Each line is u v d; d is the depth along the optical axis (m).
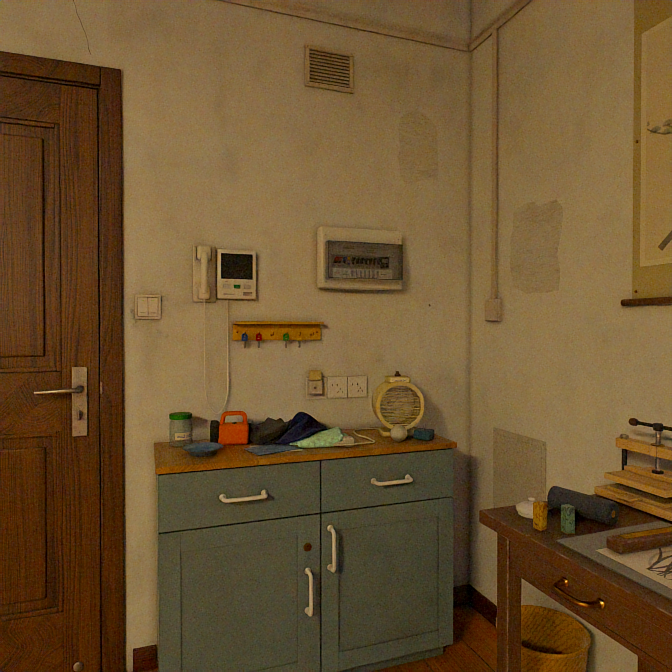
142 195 1.843
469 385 2.305
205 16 1.908
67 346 1.769
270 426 1.878
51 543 1.770
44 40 1.735
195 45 1.897
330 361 2.085
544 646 1.710
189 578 1.576
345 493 1.738
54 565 1.774
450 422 2.274
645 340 1.492
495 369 2.134
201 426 1.920
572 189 1.744
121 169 1.808
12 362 1.725
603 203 1.626
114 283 1.802
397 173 2.175
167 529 1.549
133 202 1.833
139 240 1.841
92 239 1.791
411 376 2.208
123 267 1.825
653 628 0.885
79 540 1.788
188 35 1.889
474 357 2.270
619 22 1.568
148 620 1.866
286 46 2.010
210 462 1.590
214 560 1.600
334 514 1.726
